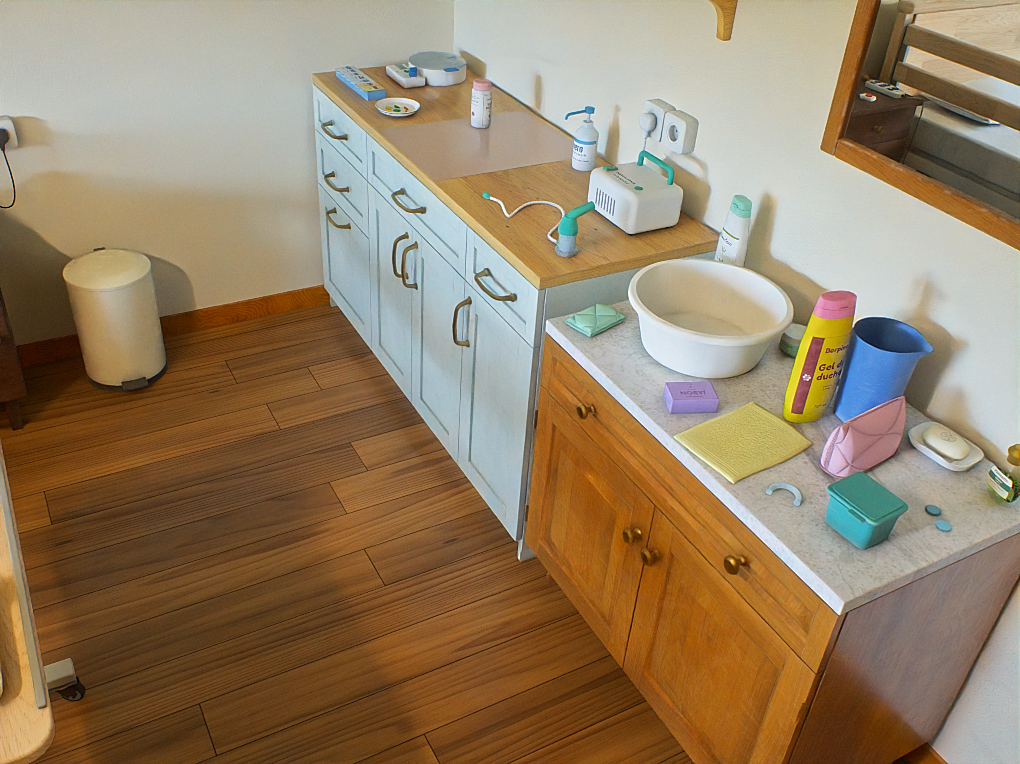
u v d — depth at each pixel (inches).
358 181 114.22
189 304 130.32
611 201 87.78
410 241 103.99
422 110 111.46
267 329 133.65
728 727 70.93
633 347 78.15
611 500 78.62
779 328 72.72
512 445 93.00
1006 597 69.81
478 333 94.64
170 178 119.83
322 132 121.85
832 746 68.88
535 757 81.51
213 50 114.10
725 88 84.47
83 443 111.53
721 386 74.29
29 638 50.88
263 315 136.27
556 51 106.89
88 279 112.12
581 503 83.23
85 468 108.03
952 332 69.59
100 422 114.86
